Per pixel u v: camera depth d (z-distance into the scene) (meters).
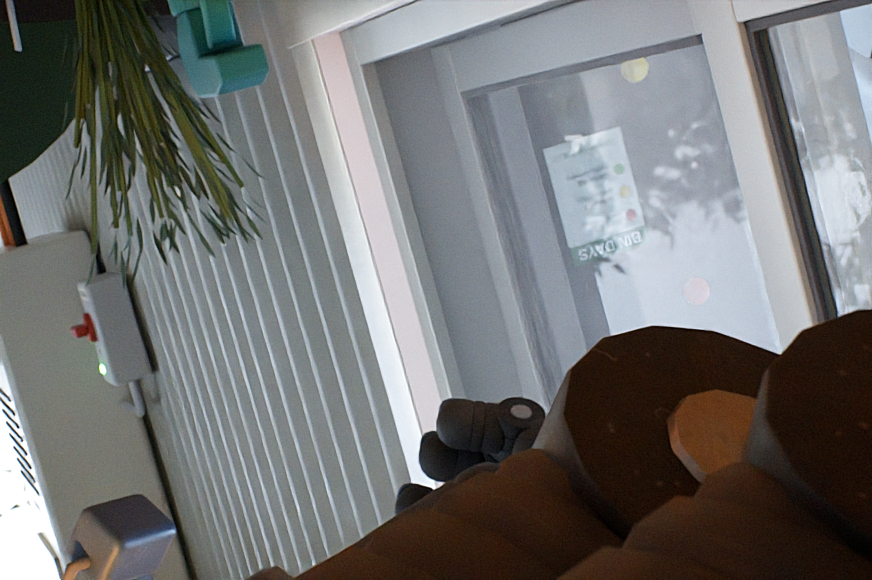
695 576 0.064
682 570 0.064
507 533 0.086
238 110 1.508
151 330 2.269
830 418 0.071
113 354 2.316
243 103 1.446
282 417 1.689
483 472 0.091
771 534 0.066
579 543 0.085
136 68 1.057
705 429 0.092
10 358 2.491
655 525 0.068
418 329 1.218
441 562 0.083
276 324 1.604
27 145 1.482
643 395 0.094
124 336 2.320
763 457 0.071
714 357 0.098
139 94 1.041
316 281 1.390
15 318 2.492
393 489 1.397
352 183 1.201
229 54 0.880
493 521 0.086
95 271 2.526
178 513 2.584
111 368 2.317
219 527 2.224
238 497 2.065
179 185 1.102
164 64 1.078
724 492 0.071
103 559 0.493
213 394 1.985
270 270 1.533
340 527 1.563
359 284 1.254
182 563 2.575
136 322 2.326
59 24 1.488
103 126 1.041
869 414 0.071
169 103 1.069
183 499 2.443
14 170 1.479
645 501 0.088
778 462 0.069
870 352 0.075
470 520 0.087
